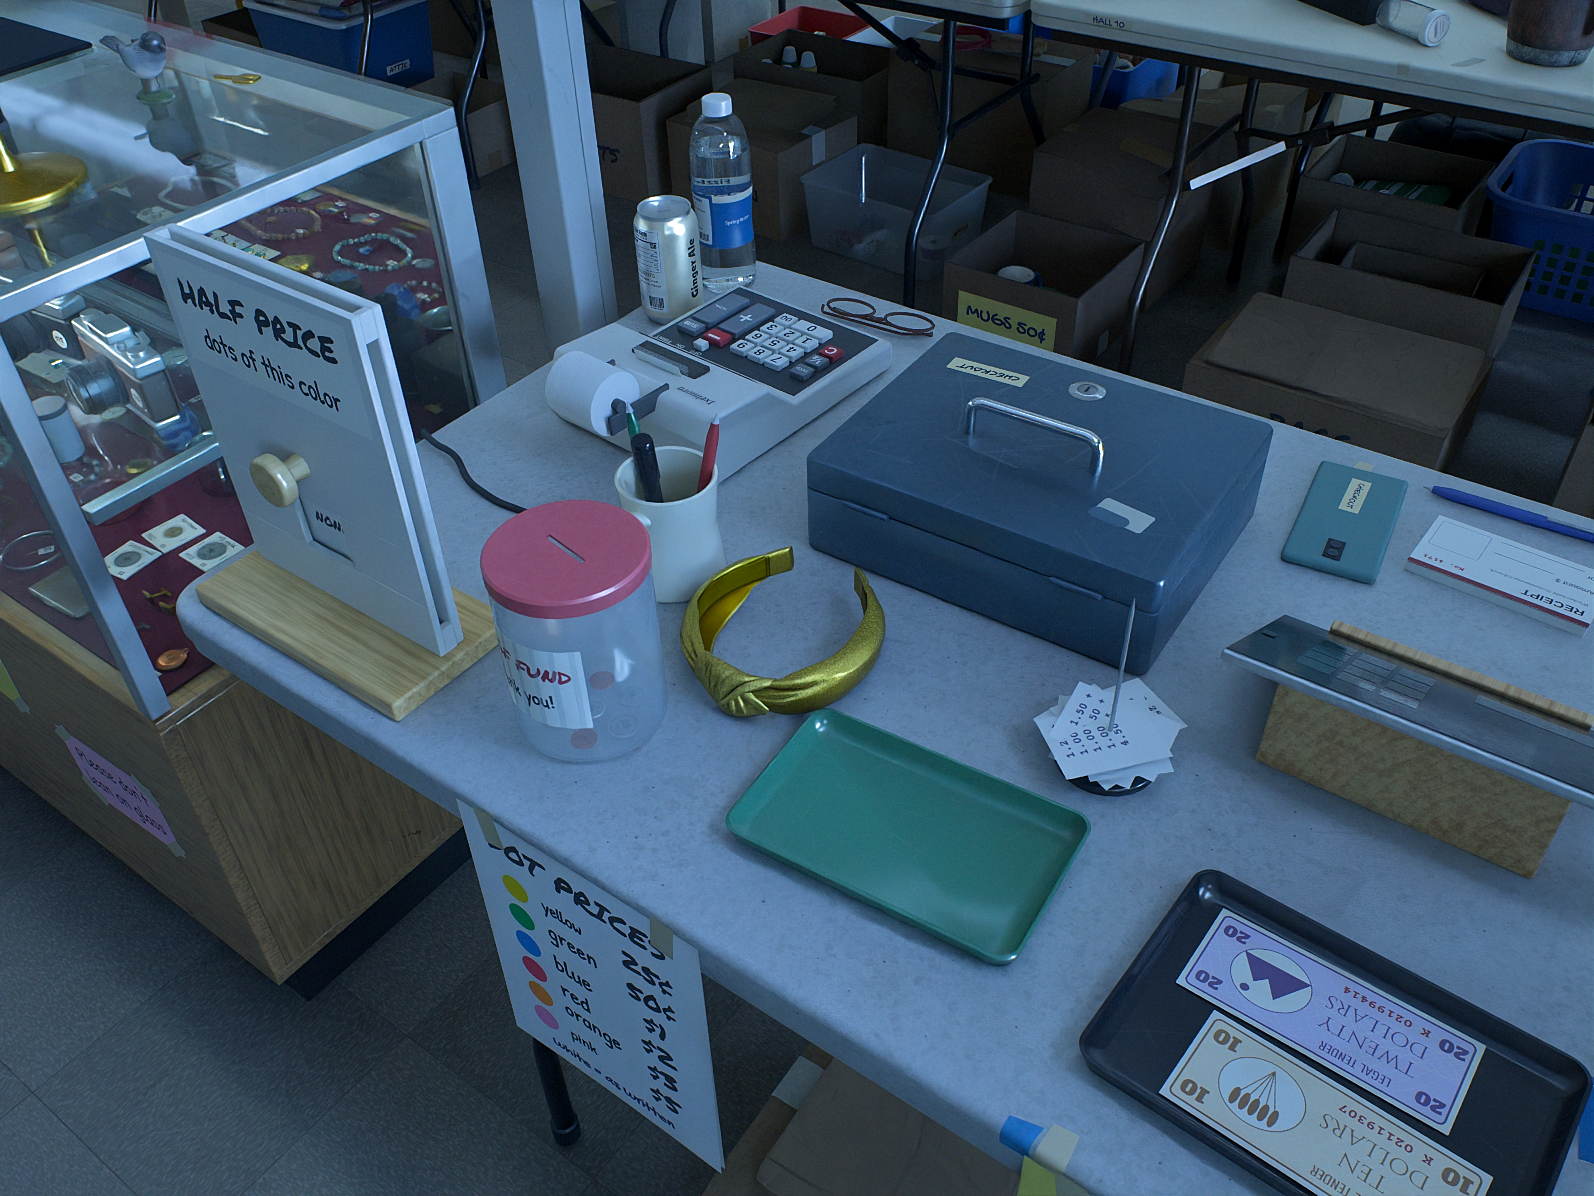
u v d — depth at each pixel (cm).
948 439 107.0
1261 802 89.2
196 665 133.7
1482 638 100.9
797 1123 122.0
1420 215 285.5
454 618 99.4
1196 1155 70.8
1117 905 83.2
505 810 90.5
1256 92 264.4
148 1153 150.2
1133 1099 73.3
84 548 115.3
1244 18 213.3
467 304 141.1
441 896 176.4
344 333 82.9
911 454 105.5
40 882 180.0
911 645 102.0
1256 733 94.0
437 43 436.8
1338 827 87.4
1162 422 108.1
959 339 119.2
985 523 98.8
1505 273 271.1
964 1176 118.2
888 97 345.0
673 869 86.3
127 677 124.8
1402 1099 72.4
